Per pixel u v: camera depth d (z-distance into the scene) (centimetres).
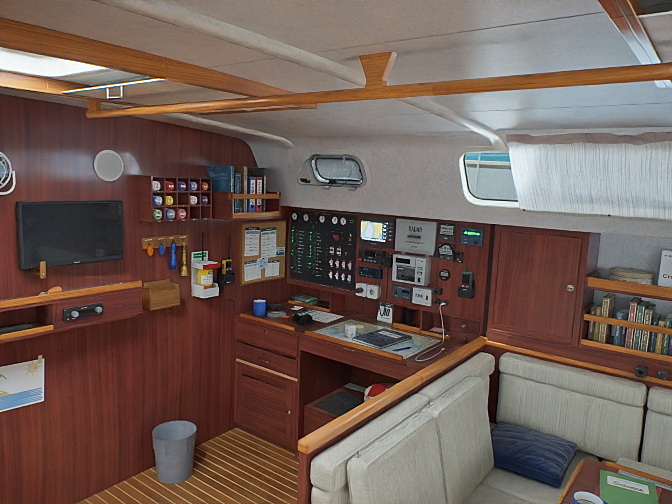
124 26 111.1
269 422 335.7
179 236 302.5
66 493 266.9
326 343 302.8
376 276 333.4
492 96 164.3
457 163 260.8
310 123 249.8
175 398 315.3
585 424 249.4
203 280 311.5
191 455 296.6
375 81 124.4
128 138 271.5
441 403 206.0
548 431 260.4
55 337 253.2
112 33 117.2
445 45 113.8
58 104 241.8
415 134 256.4
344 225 347.7
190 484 292.2
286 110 219.0
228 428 353.9
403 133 255.4
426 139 260.2
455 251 302.4
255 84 165.3
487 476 231.5
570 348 259.2
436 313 332.3
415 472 179.3
